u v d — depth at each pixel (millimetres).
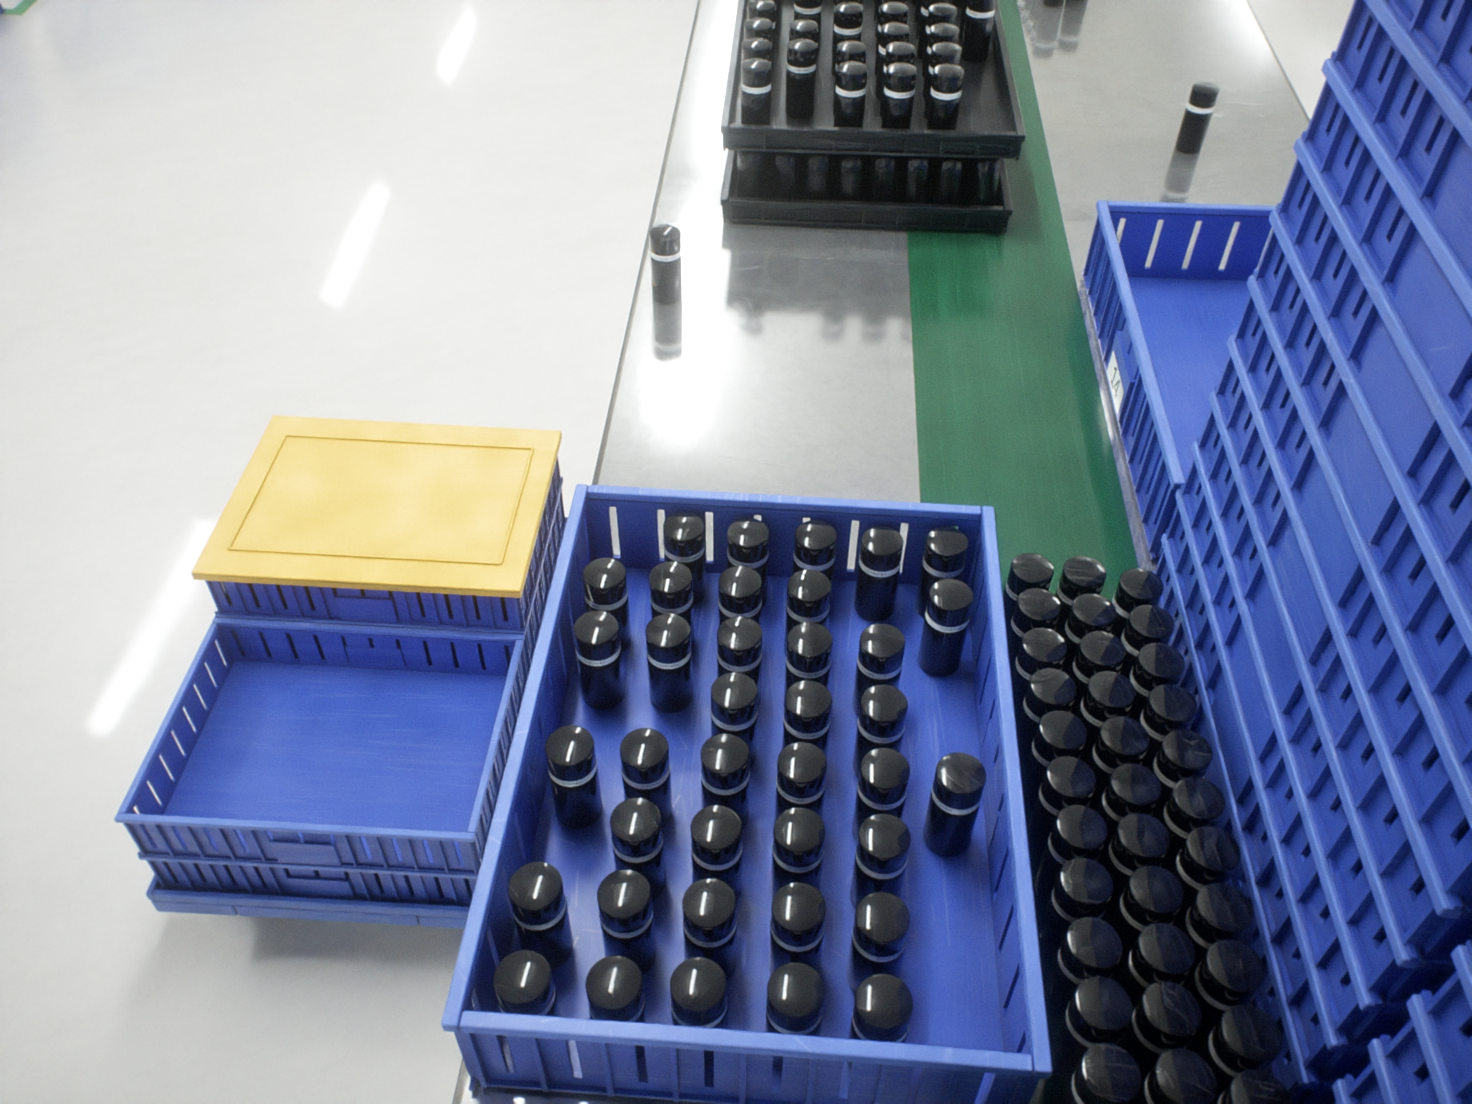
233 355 2477
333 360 2471
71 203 2865
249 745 1555
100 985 1568
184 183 2937
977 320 1186
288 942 1608
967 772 731
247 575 1538
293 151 3053
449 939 1612
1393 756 566
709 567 937
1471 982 493
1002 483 1024
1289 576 686
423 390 2409
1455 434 522
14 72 3311
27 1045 1516
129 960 1591
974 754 825
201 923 1626
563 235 2807
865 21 1457
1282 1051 681
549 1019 619
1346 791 606
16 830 1721
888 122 1237
